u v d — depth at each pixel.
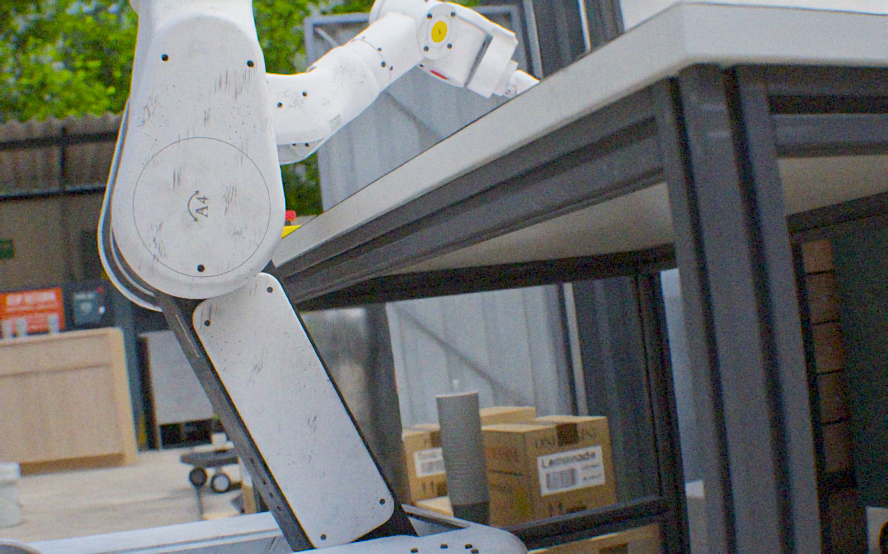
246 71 0.999
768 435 0.519
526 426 2.329
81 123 8.260
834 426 2.056
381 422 2.177
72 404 6.688
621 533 2.208
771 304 0.528
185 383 7.970
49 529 4.056
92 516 4.373
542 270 1.948
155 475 5.984
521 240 1.469
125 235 0.946
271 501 1.080
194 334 1.019
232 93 0.992
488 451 2.390
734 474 0.524
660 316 2.011
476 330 4.943
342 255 1.166
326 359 2.151
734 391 0.519
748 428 0.515
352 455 1.056
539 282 1.933
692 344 0.551
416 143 4.956
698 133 0.527
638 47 0.551
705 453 0.547
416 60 1.423
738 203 0.525
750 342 0.520
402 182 0.908
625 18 2.069
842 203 1.468
